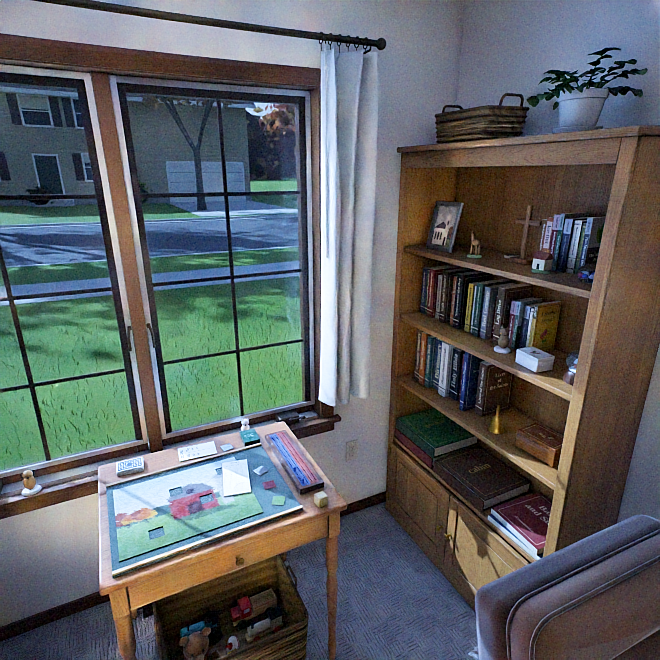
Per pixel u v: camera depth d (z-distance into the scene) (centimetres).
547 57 164.7
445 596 204.0
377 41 172.7
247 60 165.1
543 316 166.0
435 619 193.9
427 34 191.4
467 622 192.7
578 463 143.4
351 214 178.4
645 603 88.4
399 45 187.6
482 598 89.8
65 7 140.3
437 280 207.6
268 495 156.3
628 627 84.7
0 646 186.2
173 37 153.7
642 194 118.8
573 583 88.3
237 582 195.6
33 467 181.0
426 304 215.8
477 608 90.7
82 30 143.4
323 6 171.0
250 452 180.1
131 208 168.8
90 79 153.0
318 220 195.2
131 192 167.4
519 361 161.7
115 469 172.2
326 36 164.2
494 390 189.7
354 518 248.4
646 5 135.8
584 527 156.3
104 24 145.2
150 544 136.4
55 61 142.1
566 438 141.9
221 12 157.6
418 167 186.4
